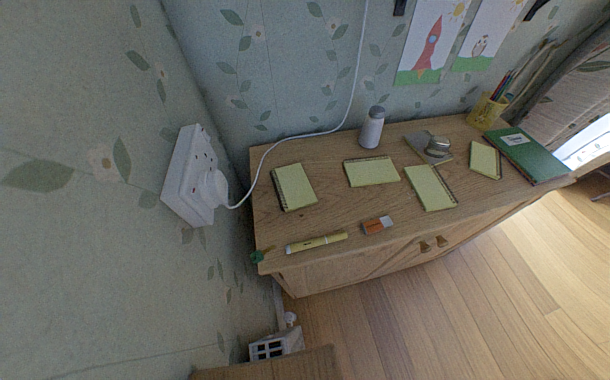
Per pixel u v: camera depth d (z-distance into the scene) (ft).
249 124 1.663
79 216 0.374
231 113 1.543
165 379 0.487
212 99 1.415
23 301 0.250
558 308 2.744
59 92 0.361
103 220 0.435
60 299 0.298
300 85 1.481
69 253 0.335
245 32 1.123
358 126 1.946
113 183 0.489
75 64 0.404
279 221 1.303
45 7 0.347
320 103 1.647
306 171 1.563
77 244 0.356
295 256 1.155
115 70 0.544
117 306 0.415
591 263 3.123
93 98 0.453
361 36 1.197
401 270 3.432
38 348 0.254
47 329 0.269
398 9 1.151
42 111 0.323
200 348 0.711
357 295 3.230
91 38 0.456
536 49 1.550
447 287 3.181
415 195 1.374
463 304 2.984
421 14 1.199
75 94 0.400
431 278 3.301
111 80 0.524
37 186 0.299
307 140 1.795
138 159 0.610
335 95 1.613
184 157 0.818
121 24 0.583
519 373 2.312
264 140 1.838
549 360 2.364
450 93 1.824
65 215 0.343
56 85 0.355
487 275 3.223
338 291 3.288
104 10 0.507
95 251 0.395
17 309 0.243
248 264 1.785
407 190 1.406
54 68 0.353
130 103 0.604
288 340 1.062
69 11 0.396
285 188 1.426
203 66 1.221
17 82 0.288
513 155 1.499
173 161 0.807
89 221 0.396
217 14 1.015
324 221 1.288
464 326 2.782
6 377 0.226
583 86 1.532
